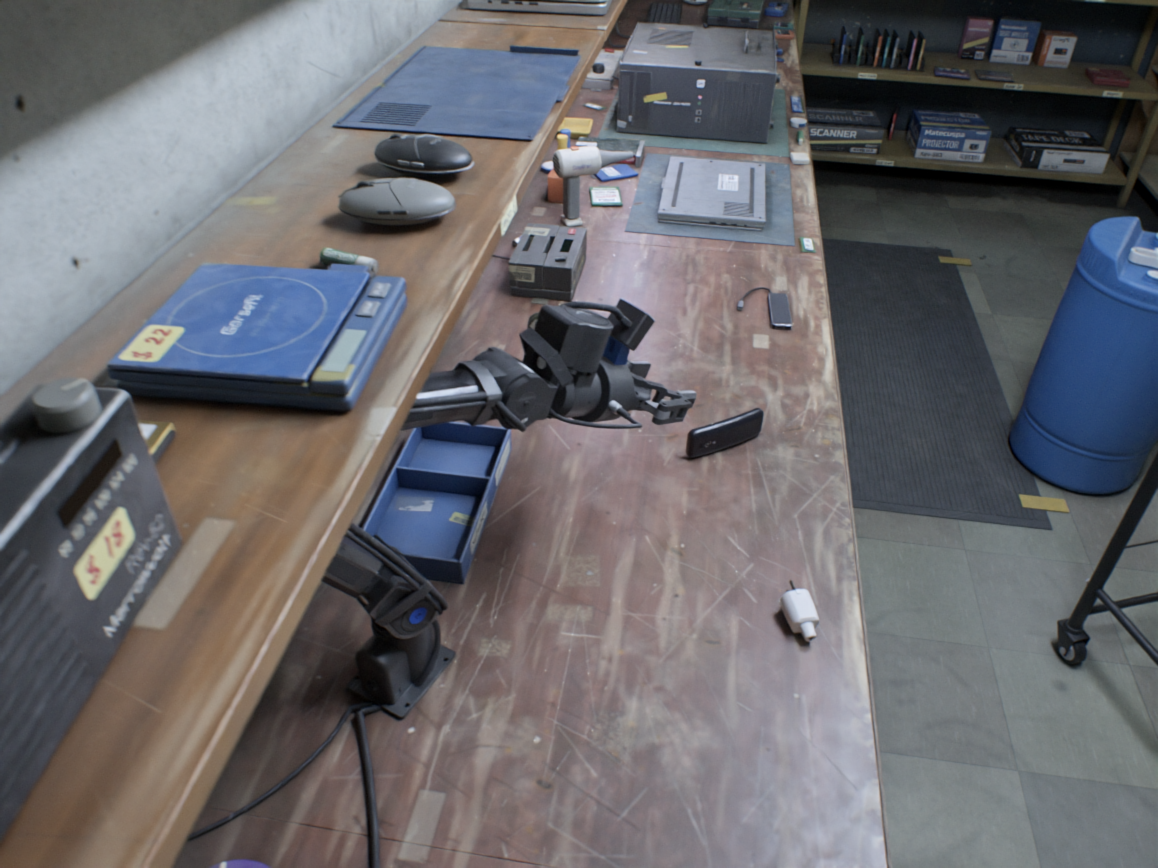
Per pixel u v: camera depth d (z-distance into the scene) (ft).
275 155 3.067
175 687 1.343
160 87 2.392
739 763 3.016
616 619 3.503
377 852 2.725
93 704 1.316
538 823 2.836
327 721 3.116
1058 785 5.603
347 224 2.620
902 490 7.800
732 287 5.639
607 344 3.224
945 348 9.657
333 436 1.831
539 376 2.891
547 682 3.264
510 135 3.188
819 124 12.983
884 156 13.004
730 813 2.874
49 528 1.202
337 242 2.526
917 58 12.307
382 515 3.893
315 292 2.123
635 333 3.155
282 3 2.992
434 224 2.629
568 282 5.375
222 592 1.494
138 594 1.435
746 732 3.112
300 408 1.905
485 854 2.753
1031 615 6.713
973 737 5.874
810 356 5.024
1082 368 7.216
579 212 6.268
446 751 3.033
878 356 9.498
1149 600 6.281
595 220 6.382
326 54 3.368
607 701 3.204
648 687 3.254
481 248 2.511
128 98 2.267
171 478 1.719
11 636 1.138
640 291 5.576
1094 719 5.992
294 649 3.358
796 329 5.251
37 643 1.185
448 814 2.854
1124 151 13.496
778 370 4.906
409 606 2.899
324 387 1.849
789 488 4.134
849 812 2.881
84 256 2.172
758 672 3.314
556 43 4.212
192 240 2.522
